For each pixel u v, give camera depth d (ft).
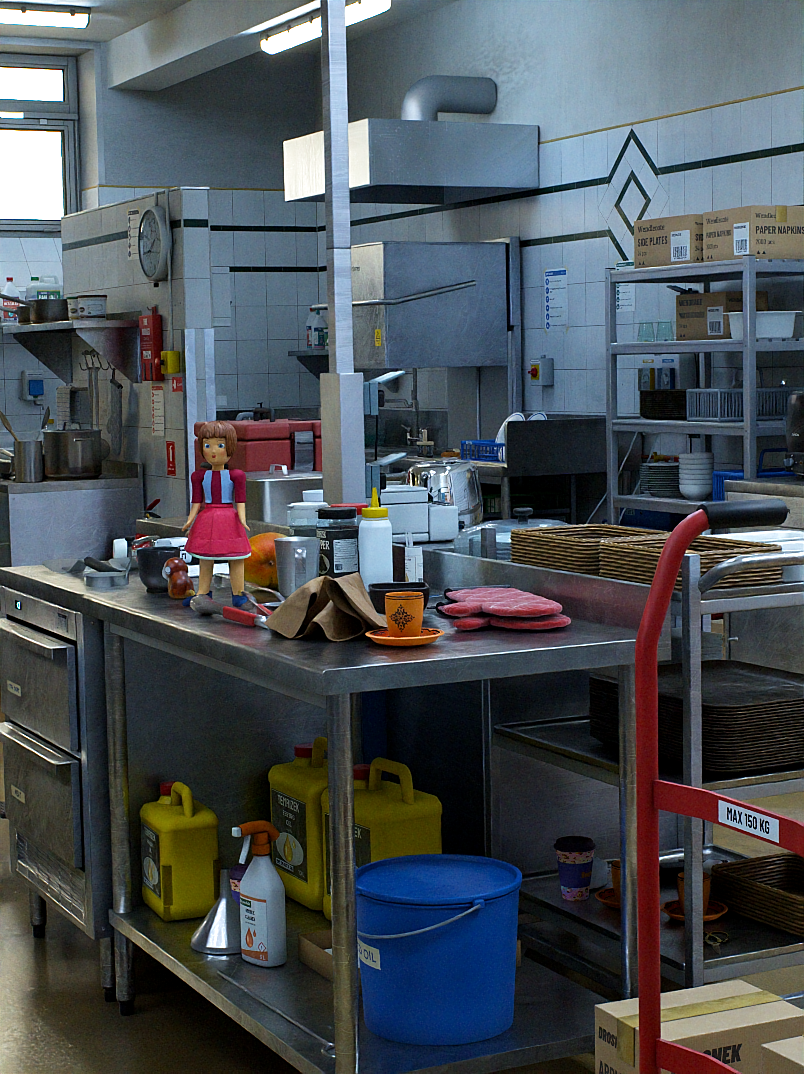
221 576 13.224
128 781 13.258
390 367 30.544
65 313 28.499
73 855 13.505
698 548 12.319
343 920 9.983
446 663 10.029
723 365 26.810
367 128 29.492
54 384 36.324
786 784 11.581
